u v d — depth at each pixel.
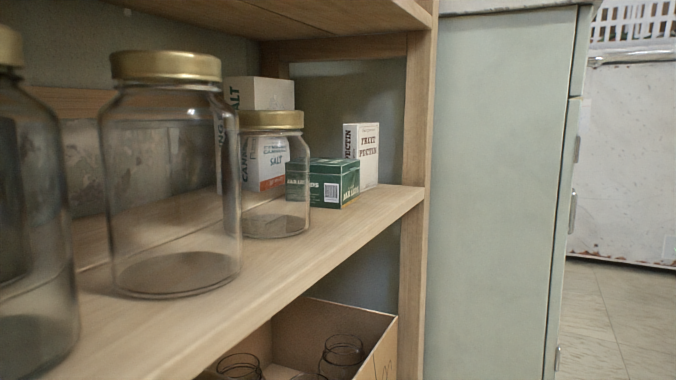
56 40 0.482
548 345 0.738
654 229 1.598
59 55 0.486
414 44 0.689
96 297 0.301
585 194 1.669
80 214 0.521
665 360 1.091
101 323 0.266
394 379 0.749
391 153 0.796
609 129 1.604
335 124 0.834
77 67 0.504
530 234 0.718
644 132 1.564
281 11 0.551
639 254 1.629
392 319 0.742
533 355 0.748
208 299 0.297
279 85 0.664
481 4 0.684
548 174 0.693
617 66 1.566
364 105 0.804
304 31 0.695
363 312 0.764
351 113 0.817
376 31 0.692
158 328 0.259
